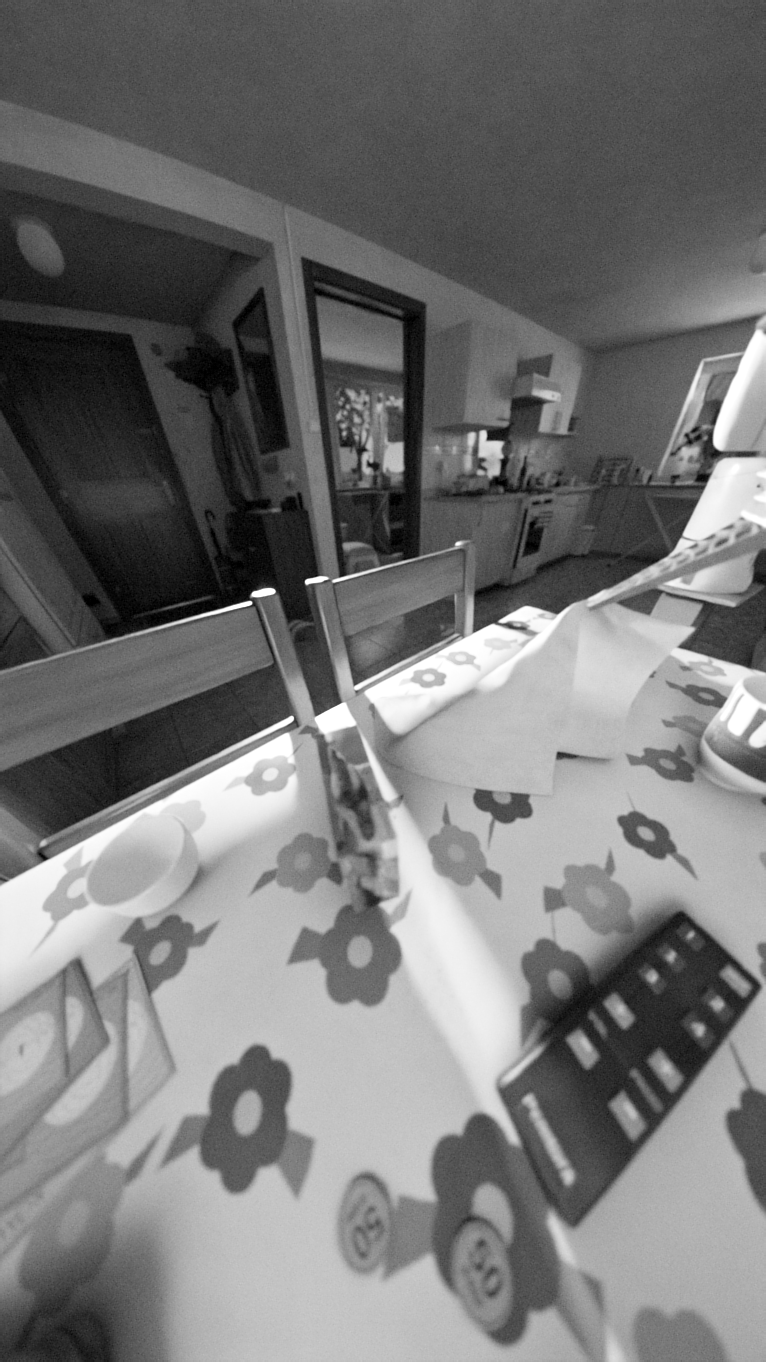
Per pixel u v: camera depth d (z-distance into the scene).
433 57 0.760
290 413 1.713
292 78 0.791
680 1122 0.129
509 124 0.951
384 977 0.180
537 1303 0.097
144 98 0.795
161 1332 0.093
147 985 0.178
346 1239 0.109
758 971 0.170
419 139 0.997
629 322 2.440
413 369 1.997
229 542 2.906
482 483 2.418
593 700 0.293
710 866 0.220
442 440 2.378
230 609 0.335
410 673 0.459
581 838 0.244
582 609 0.250
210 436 2.574
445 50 0.745
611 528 3.745
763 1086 0.135
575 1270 0.102
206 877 0.231
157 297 1.800
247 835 0.258
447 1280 0.102
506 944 0.190
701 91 0.828
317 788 0.295
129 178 0.955
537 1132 0.122
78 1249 0.106
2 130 0.758
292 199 1.215
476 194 1.237
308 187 1.164
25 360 1.779
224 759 0.390
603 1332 0.091
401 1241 0.110
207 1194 0.119
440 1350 0.091
